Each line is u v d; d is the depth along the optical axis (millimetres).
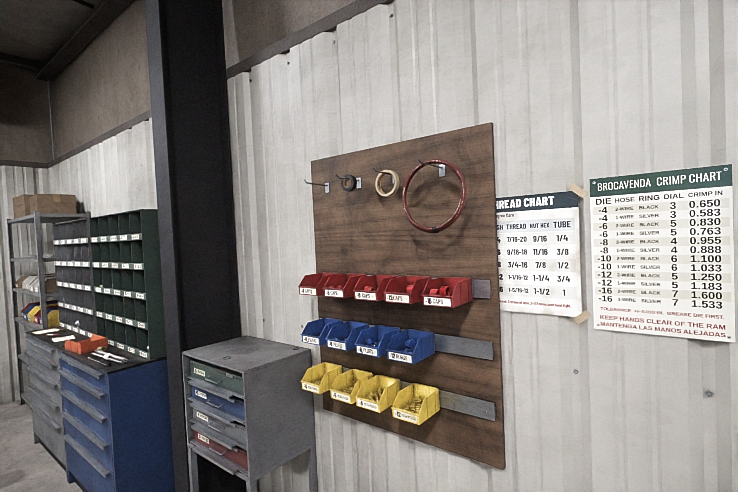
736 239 957
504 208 1296
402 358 1379
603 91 1111
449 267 1412
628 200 1083
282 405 1782
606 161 1116
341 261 1736
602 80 1111
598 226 1131
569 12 1173
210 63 2241
